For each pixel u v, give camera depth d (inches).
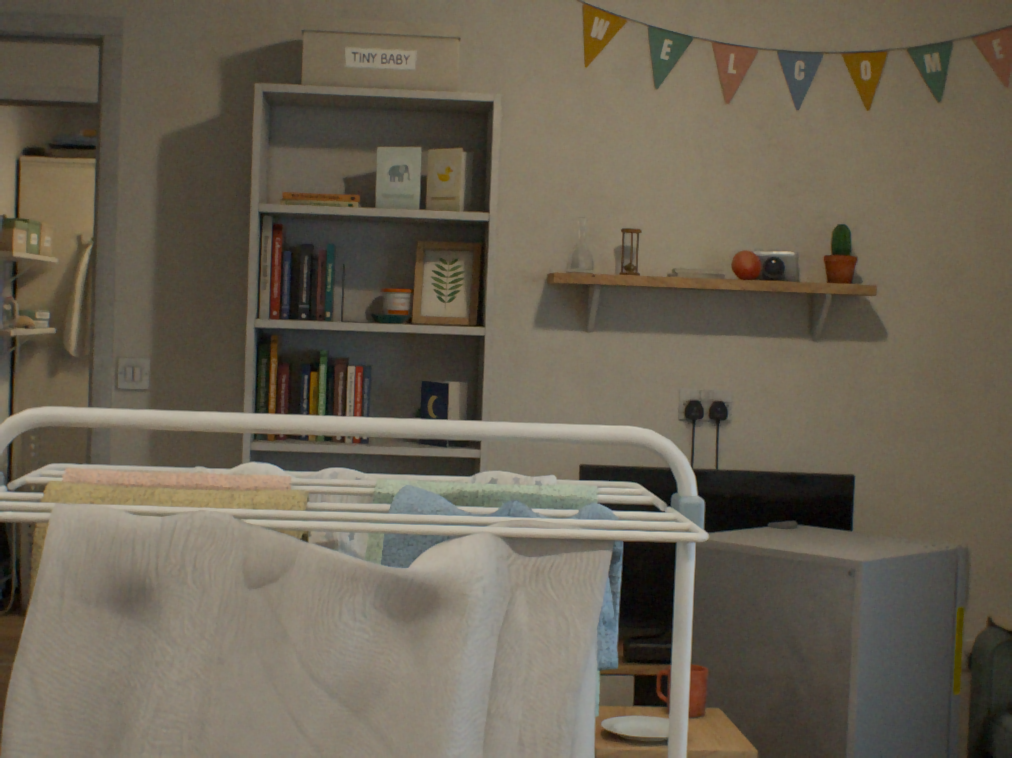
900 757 156.53
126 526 50.49
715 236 194.29
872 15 194.48
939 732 161.33
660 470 187.22
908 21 194.75
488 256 180.26
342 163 190.26
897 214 195.45
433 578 50.26
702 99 193.66
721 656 160.18
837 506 187.23
